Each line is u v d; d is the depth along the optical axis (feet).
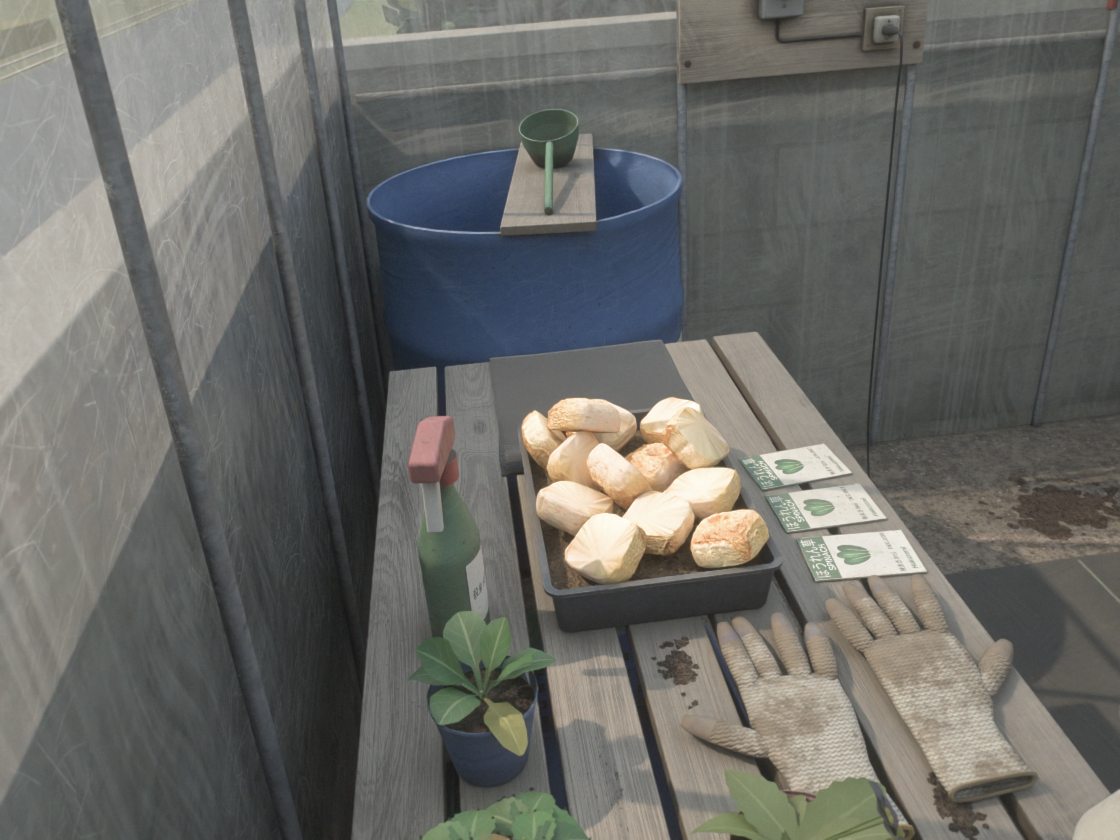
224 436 3.735
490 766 2.522
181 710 2.913
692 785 2.550
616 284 5.312
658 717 2.767
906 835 2.360
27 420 2.061
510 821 1.988
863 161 7.612
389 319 5.869
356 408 7.655
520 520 5.901
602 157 6.520
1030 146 7.717
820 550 3.383
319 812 4.650
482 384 4.737
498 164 6.649
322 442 4.120
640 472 3.309
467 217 6.725
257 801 3.614
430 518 2.770
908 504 7.710
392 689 2.934
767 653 2.881
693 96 7.219
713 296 8.004
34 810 1.981
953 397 8.754
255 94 3.435
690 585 3.041
